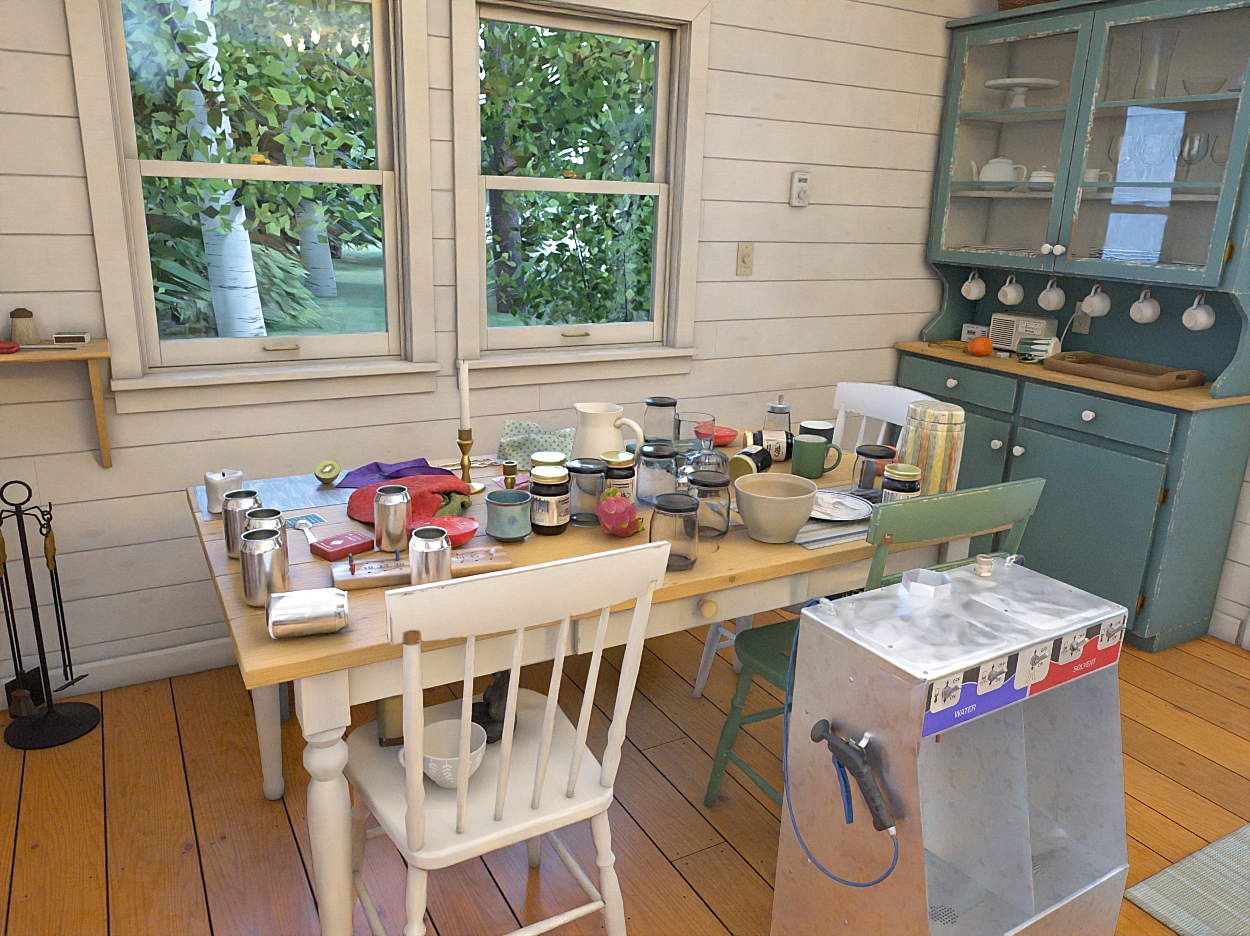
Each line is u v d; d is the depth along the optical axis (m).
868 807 1.234
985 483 3.487
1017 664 1.261
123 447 2.496
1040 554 3.310
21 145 2.212
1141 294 3.076
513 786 1.535
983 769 1.377
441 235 2.768
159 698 2.590
